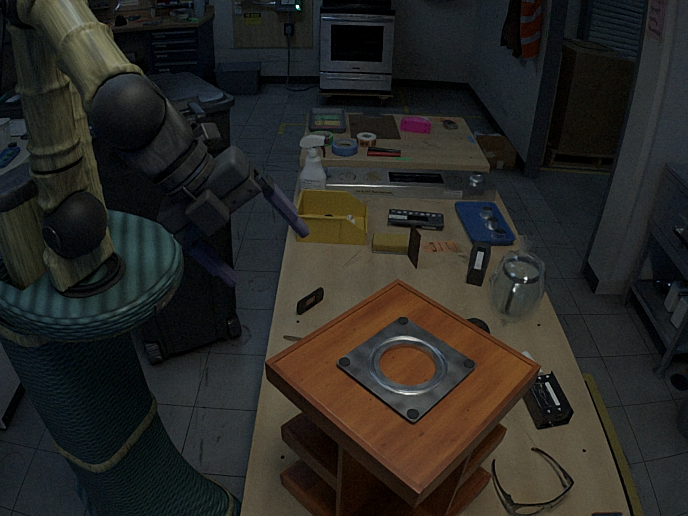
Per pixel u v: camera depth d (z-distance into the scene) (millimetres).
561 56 3712
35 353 879
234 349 2433
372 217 1788
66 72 488
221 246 2174
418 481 589
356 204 1751
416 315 842
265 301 2731
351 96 5637
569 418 1052
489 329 1326
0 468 1756
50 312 788
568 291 2827
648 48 2100
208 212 510
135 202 1880
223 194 525
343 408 683
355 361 745
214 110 1825
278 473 972
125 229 996
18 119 2566
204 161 512
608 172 4224
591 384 2236
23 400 2080
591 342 2475
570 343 2474
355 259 1580
